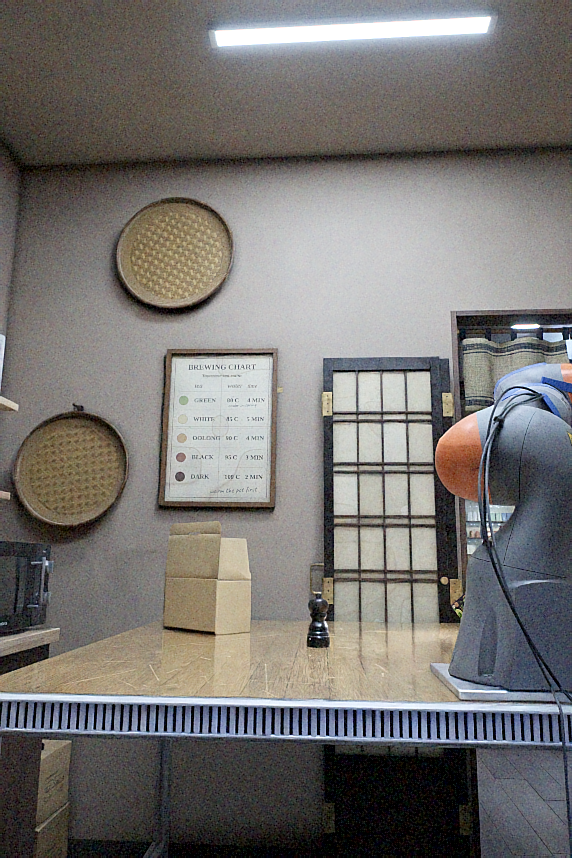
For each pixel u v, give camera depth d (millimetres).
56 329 2703
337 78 2332
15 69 2304
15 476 2528
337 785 2214
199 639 1652
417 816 2177
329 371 2500
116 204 2799
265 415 2553
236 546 1855
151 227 2754
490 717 896
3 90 2408
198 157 2795
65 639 2448
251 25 2090
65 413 2573
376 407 2470
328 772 2217
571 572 1039
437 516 2360
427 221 2676
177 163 2817
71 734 961
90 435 2582
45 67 2294
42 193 2837
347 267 2662
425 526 2368
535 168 2687
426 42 2167
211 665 1238
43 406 2640
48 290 2742
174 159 2811
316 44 2180
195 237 2729
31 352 2691
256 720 915
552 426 1059
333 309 2630
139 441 2580
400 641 1653
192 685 1036
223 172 2791
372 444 2443
